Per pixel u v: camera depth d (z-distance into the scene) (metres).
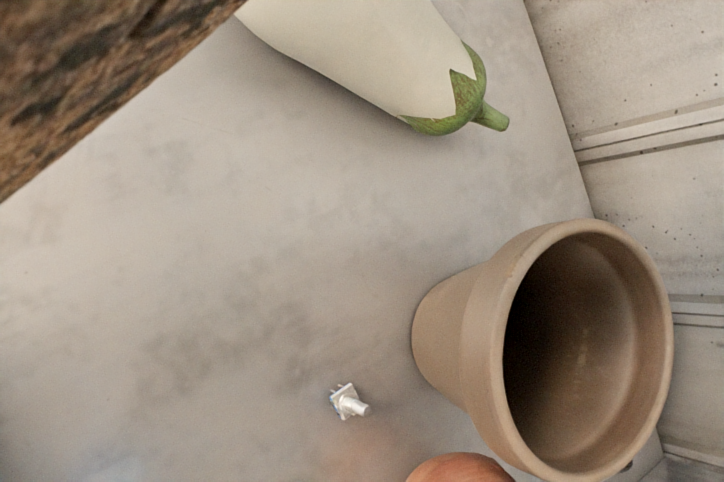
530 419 0.299
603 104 0.389
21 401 0.241
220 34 0.288
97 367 0.255
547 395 0.312
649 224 0.394
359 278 0.316
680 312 0.392
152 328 0.267
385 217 0.325
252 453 0.285
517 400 0.317
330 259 0.309
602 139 0.395
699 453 0.420
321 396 0.303
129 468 0.259
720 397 0.393
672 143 0.353
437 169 0.342
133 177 0.267
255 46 0.296
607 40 0.368
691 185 0.357
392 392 0.322
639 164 0.383
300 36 0.254
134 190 0.267
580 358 0.311
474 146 0.355
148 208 0.269
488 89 0.363
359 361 0.314
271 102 0.299
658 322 0.284
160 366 0.268
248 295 0.288
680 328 0.402
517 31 0.376
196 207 0.279
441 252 0.341
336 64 0.271
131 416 0.261
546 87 0.385
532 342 0.335
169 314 0.271
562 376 0.314
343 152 0.315
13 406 0.239
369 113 0.324
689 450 0.427
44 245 0.248
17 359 0.241
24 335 0.243
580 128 0.412
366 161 0.321
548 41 0.407
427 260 0.336
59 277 0.250
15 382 0.240
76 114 0.064
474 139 0.356
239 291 0.286
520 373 0.332
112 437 0.257
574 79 0.401
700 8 0.312
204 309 0.278
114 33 0.055
